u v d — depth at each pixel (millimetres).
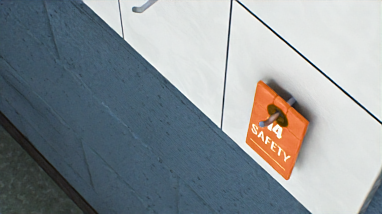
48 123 1362
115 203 1365
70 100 1137
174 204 1076
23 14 1033
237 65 590
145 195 1166
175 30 636
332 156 568
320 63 496
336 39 465
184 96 780
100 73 940
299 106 556
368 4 419
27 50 1140
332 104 519
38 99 1299
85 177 1419
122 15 704
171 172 987
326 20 460
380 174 541
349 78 482
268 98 549
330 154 568
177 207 1080
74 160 1396
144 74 823
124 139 1050
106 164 1232
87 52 926
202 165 872
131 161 1098
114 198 1344
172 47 664
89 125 1148
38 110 1356
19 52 1186
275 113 549
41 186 1688
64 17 906
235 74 603
